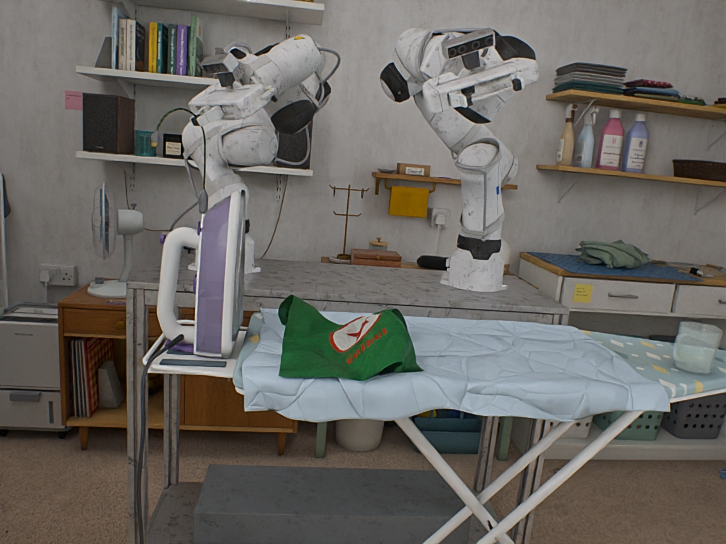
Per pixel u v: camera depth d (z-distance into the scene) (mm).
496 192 1427
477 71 980
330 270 1585
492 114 1129
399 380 870
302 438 2418
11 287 2381
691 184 2648
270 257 2486
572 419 902
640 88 2299
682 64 2519
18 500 1825
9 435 2212
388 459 2309
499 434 2375
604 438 1080
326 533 1529
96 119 2063
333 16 2303
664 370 1042
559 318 1391
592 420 2628
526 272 2527
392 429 2573
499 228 1480
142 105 2290
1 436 2190
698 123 2588
